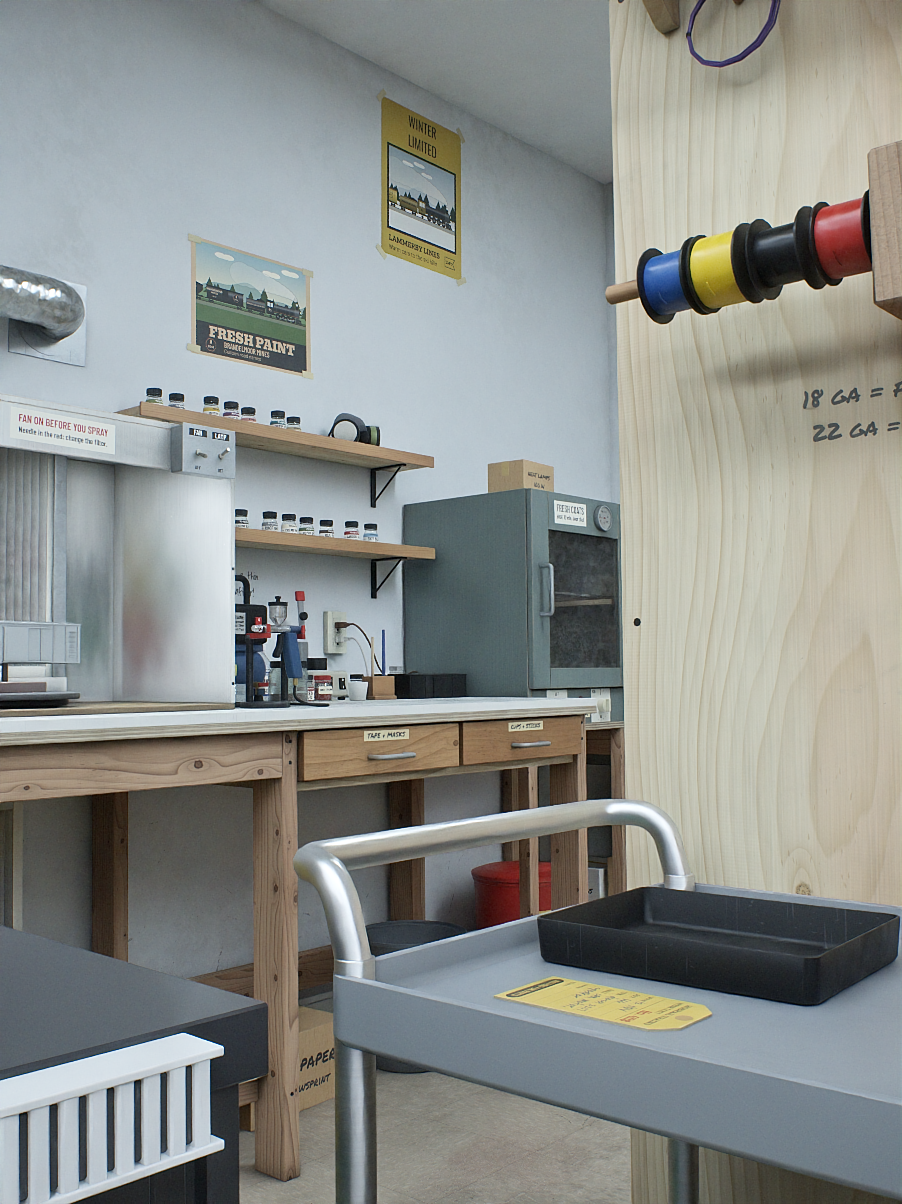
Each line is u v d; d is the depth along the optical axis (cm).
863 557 95.0
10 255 260.7
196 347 297.4
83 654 249.0
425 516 344.2
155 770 203.7
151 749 203.3
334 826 325.2
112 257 280.4
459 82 363.5
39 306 248.9
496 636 325.2
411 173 361.0
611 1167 225.8
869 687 94.3
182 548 239.6
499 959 80.9
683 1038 63.3
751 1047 61.6
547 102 376.9
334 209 336.1
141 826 279.3
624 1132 243.1
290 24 326.5
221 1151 55.5
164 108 293.5
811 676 97.6
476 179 384.8
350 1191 67.9
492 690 325.4
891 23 94.9
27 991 58.9
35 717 193.8
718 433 104.1
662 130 109.0
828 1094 49.2
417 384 358.9
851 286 96.5
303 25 329.8
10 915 237.6
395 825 336.4
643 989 73.3
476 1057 61.8
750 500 101.8
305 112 329.3
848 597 95.7
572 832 296.4
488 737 268.3
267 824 227.1
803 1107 49.9
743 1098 51.8
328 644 324.0
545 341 408.9
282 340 319.1
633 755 108.5
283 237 321.2
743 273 93.0
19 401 197.5
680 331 107.0
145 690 246.2
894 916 79.9
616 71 112.6
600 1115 56.7
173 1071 49.2
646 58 110.4
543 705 282.6
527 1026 59.7
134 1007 56.0
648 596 108.1
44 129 268.2
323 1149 236.0
